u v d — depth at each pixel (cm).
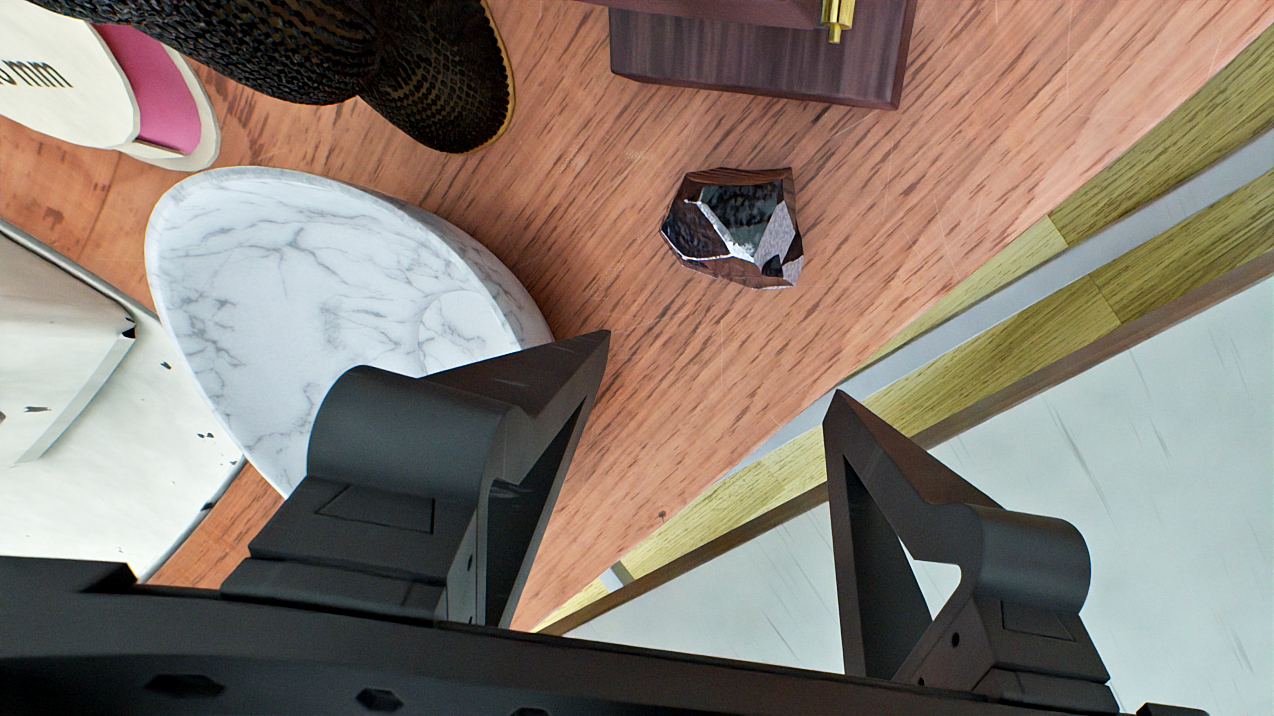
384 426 7.6
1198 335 32.1
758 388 25.7
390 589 6.9
